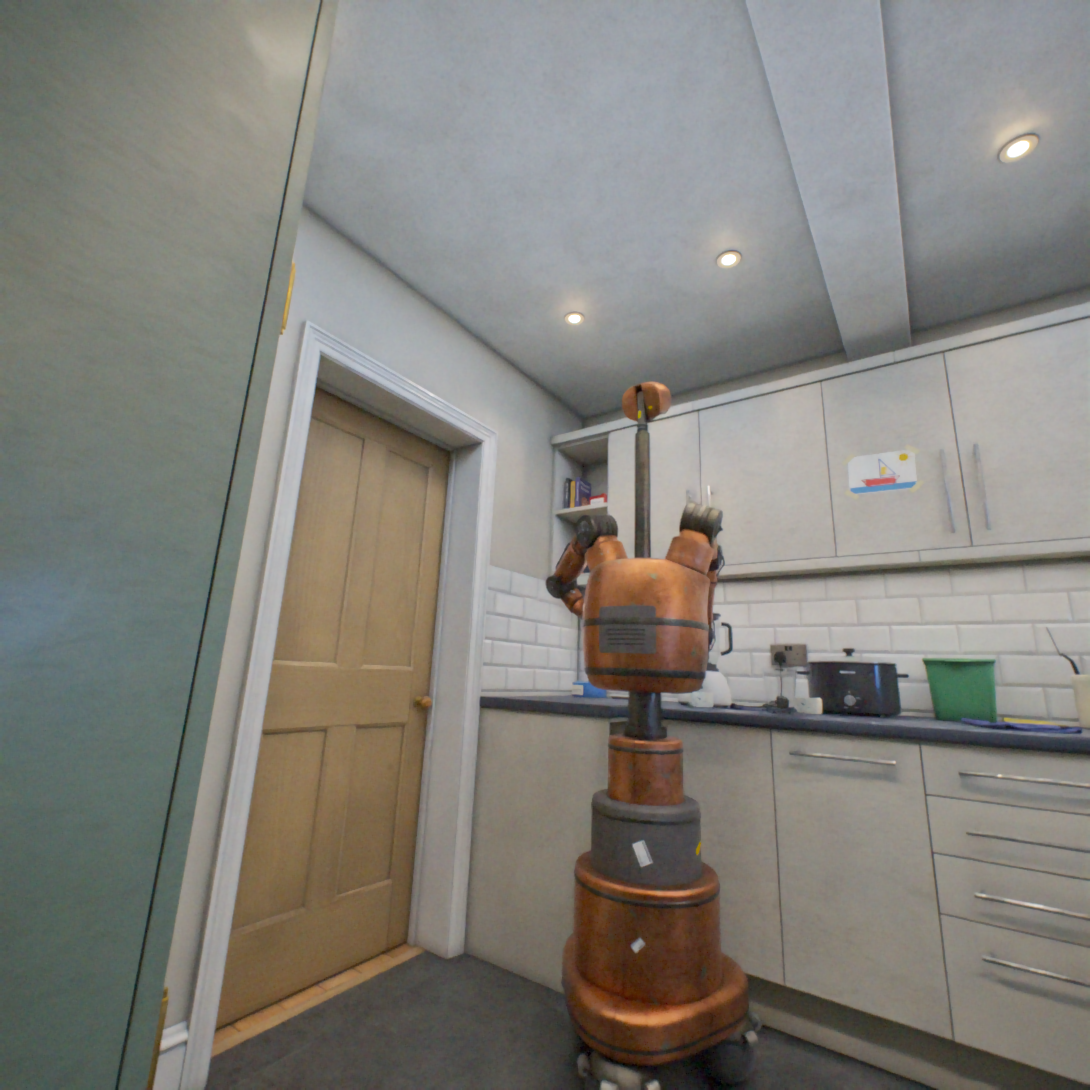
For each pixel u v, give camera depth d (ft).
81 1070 1.119
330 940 6.073
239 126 1.615
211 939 4.515
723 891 5.803
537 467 9.257
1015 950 4.502
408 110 4.979
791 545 7.052
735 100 4.774
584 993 4.420
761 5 3.657
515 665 8.189
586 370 9.061
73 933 1.131
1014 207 5.702
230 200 1.569
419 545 7.800
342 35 4.411
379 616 7.108
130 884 1.217
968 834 4.719
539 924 6.257
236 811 4.783
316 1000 5.606
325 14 1.929
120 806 1.217
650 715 5.286
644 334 8.054
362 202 5.982
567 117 4.981
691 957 4.427
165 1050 4.181
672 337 8.096
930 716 6.683
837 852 5.321
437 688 7.579
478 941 6.650
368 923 6.477
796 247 6.342
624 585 5.184
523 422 9.059
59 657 1.159
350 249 6.510
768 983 5.580
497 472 8.355
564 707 6.647
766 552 7.208
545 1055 4.957
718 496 7.749
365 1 4.179
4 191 1.166
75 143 1.278
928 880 4.901
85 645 1.196
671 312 7.549
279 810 5.800
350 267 6.482
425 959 6.521
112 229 1.321
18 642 1.110
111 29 1.365
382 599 7.176
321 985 5.900
